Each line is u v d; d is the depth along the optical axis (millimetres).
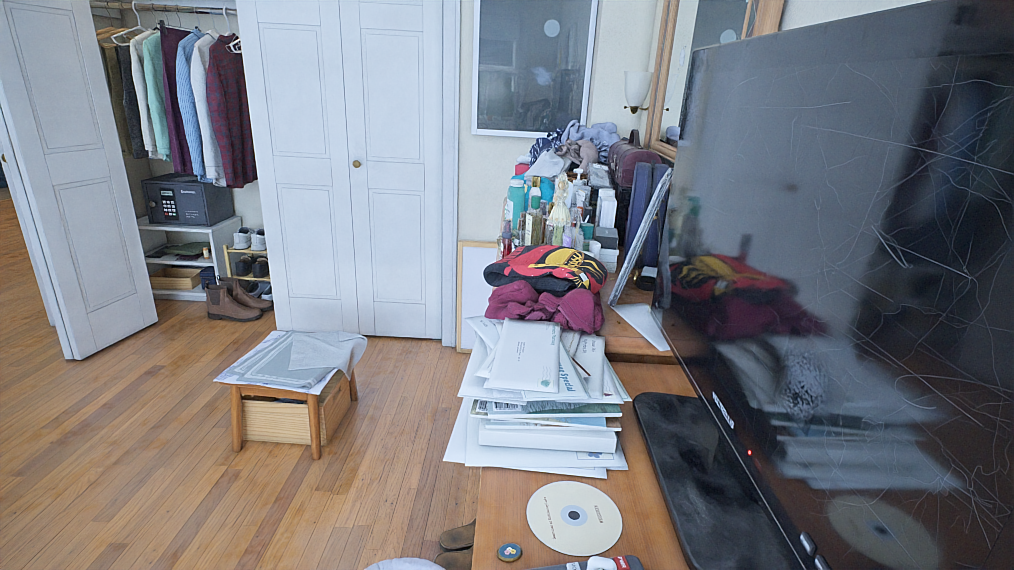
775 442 547
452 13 2172
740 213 659
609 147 1891
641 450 773
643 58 2092
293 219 2562
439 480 1823
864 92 435
